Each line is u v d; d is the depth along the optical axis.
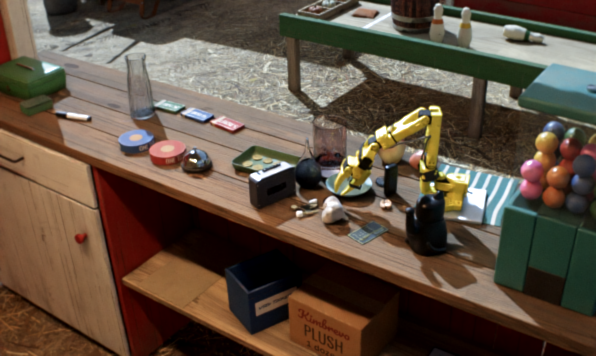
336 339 1.910
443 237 1.589
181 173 1.951
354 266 1.615
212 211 1.831
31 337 2.669
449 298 1.490
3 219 2.586
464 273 1.539
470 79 4.721
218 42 5.473
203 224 2.523
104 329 2.487
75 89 2.488
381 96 4.513
